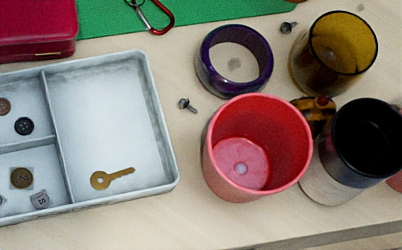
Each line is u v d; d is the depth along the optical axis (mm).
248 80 945
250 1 966
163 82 938
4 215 885
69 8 887
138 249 889
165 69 942
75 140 910
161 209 901
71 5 888
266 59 919
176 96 934
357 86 951
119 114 921
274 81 946
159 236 893
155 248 890
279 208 909
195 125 927
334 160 803
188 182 910
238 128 902
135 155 910
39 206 888
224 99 937
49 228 889
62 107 919
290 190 915
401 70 960
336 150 792
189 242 894
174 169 885
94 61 914
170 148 885
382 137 842
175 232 895
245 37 935
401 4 983
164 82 938
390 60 962
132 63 935
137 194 876
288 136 863
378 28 972
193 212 902
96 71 931
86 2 953
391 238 1362
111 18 949
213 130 841
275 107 848
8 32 875
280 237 901
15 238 884
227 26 918
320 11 973
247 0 966
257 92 918
